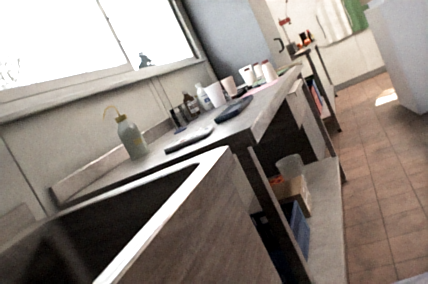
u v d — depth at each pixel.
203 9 2.639
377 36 3.351
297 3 5.541
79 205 0.900
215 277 0.536
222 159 0.702
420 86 3.009
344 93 5.357
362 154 2.835
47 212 1.041
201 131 1.040
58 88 1.305
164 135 1.687
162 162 0.935
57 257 0.896
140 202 0.815
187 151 0.916
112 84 1.486
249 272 0.643
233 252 0.616
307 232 1.650
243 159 0.879
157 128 1.714
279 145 2.798
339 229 1.601
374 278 1.503
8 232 0.901
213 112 1.644
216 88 1.778
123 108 1.555
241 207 0.715
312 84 4.181
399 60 2.975
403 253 1.562
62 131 1.203
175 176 0.769
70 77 1.381
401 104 3.558
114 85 1.496
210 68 2.725
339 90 5.756
